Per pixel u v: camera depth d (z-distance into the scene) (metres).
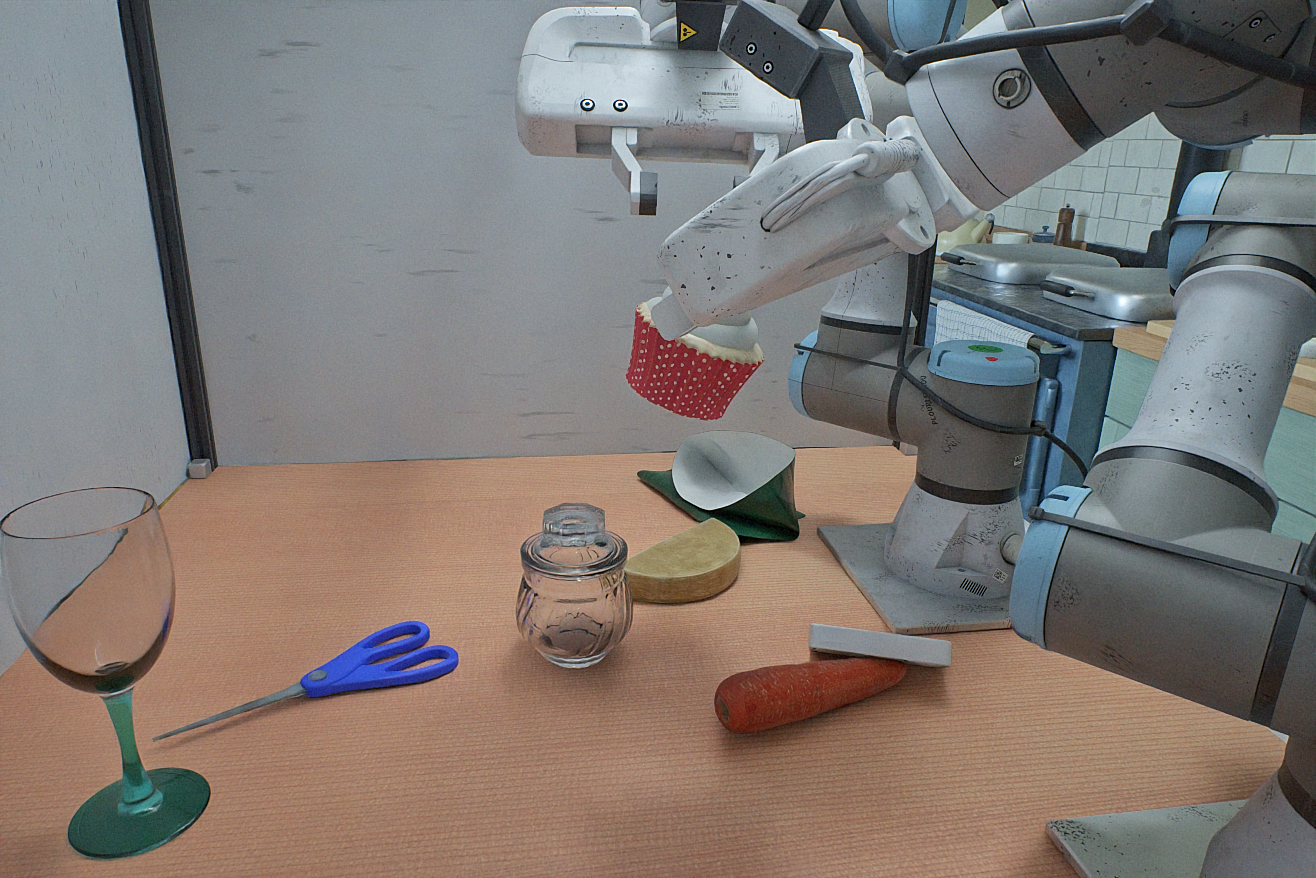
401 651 0.670
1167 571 0.415
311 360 1.021
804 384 0.838
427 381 1.052
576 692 0.632
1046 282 2.035
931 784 0.550
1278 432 1.424
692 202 1.034
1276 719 0.396
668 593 0.751
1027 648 0.703
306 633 0.698
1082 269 2.111
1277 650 0.385
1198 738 0.600
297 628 0.705
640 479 1.034
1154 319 1.865
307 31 0.913
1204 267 0.507
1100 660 0.444
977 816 0.524
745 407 1.123
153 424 0.920
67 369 0.743
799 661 0.677
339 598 0.752
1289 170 2.079
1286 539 0.415
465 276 1.020
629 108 0.483
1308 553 0.389
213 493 0.963
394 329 1.027
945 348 0.752
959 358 0.727
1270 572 0.391
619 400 1.096
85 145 0.794
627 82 0.490
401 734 0.583
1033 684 0.656
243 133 0.936
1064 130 0.314
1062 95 0.306
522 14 0.940
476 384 1.063
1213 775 0.564
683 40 0.486
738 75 0.498
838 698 0.605
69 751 0.560
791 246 0.303
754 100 0.491
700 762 0.564
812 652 0.690
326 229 0.978
